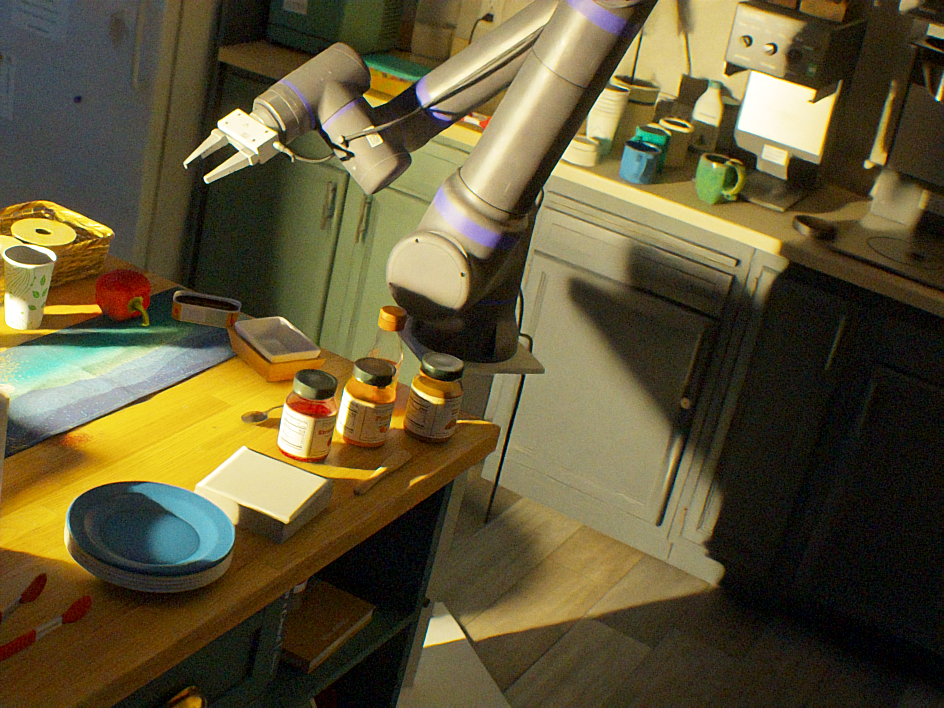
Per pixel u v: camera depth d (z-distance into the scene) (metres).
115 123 4.072
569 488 3.659
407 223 3.805
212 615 1.631
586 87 2.257
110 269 2.483
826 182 3.622
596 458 3.578
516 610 3.349
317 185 3.955
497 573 3.484
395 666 2.293
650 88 3.632
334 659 2.111
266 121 2.510
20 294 2.200
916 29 2.970
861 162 3.552
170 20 3.894
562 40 2.237
